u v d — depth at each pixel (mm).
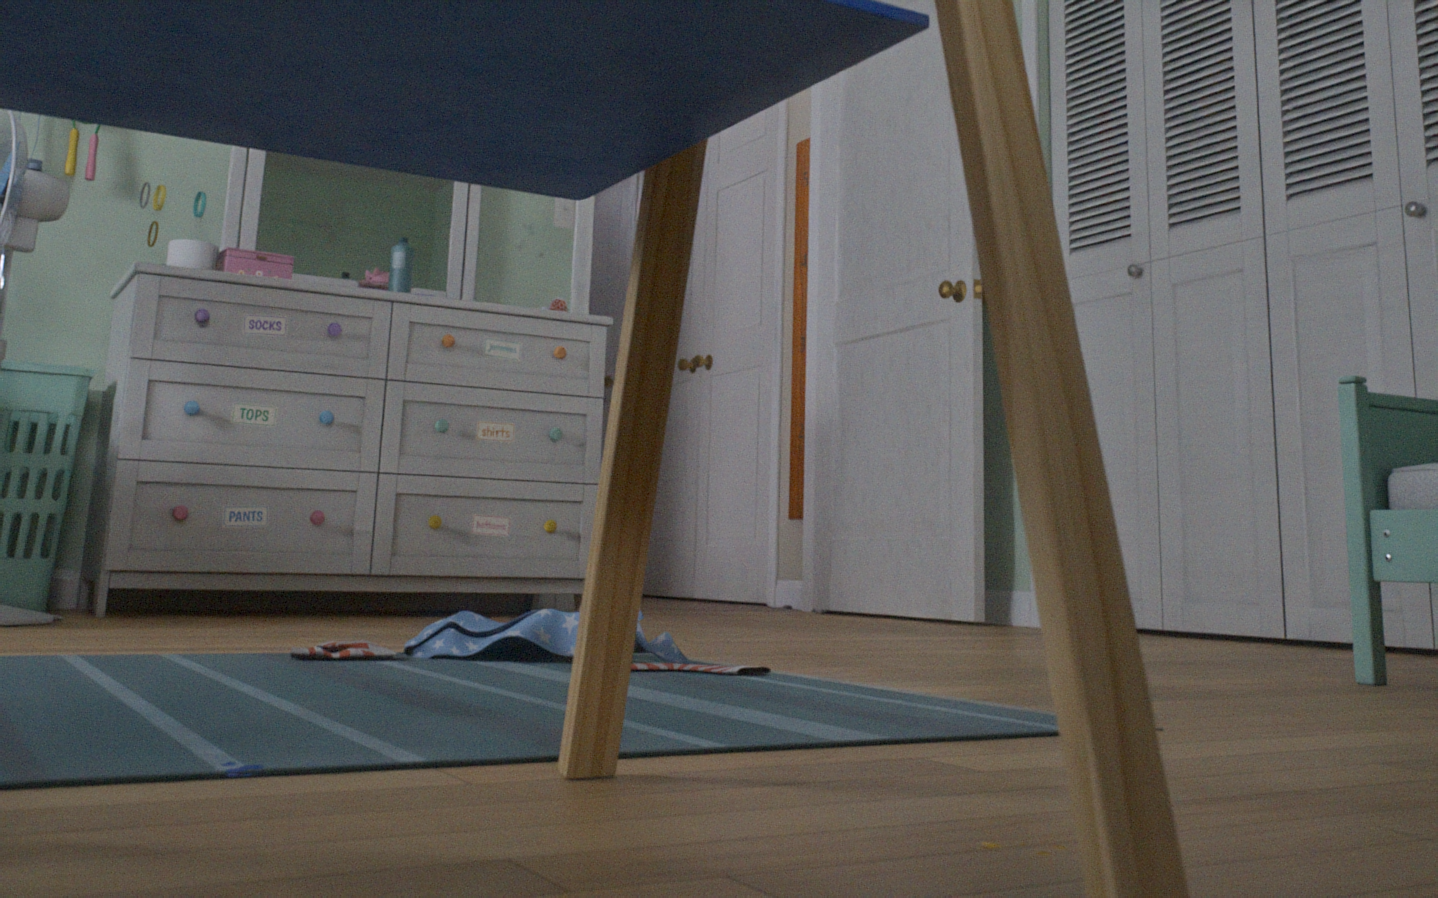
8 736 1139
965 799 980
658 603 5176
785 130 5399
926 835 846
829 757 1176
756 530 5229
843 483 4534
